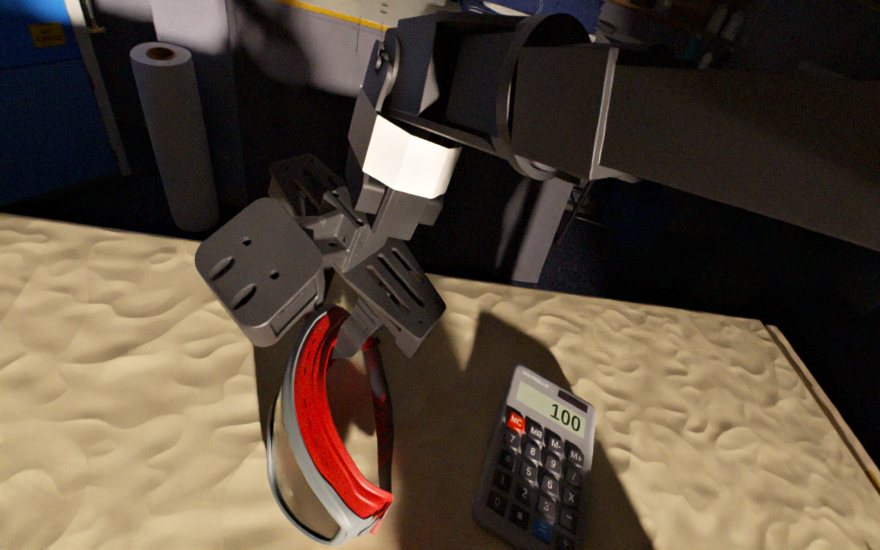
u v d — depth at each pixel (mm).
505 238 1663
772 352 570
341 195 227
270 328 173
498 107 124
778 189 65
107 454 272
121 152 1474
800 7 1791
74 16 1183
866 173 55
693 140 77
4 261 340
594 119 93
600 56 89
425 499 313
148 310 350
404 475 321
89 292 345
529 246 1710
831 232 60
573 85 97
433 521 305
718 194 74
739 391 495
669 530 350
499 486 320
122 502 257
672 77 78
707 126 74
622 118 90
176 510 263
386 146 194
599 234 2306
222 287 167
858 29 1877
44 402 281
